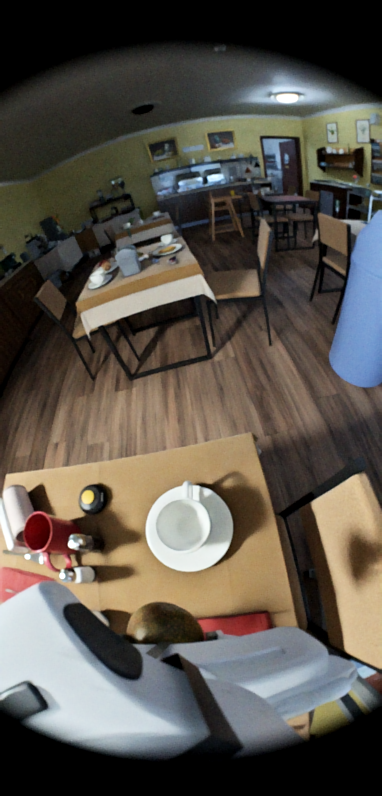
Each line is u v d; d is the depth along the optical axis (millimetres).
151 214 4703
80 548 332
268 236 1023
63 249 3731
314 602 686
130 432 1470
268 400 1375
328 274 2137
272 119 2651
